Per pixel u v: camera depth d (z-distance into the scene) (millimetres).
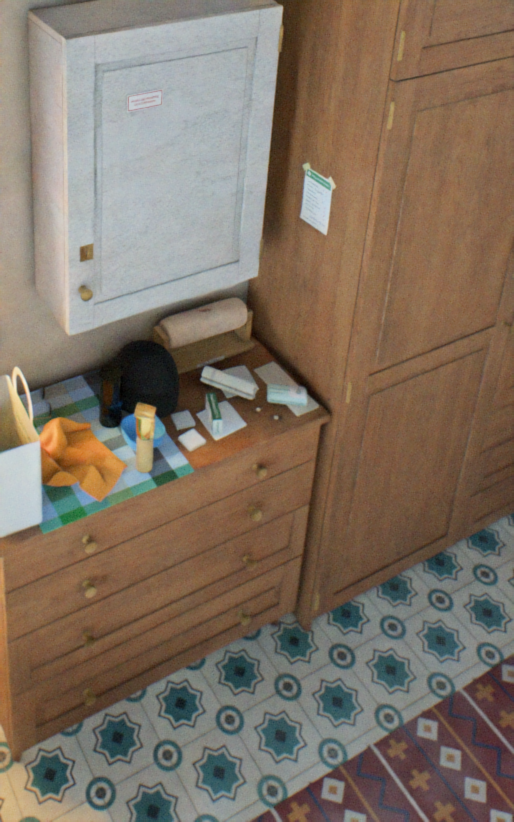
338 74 2121
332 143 2187
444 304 2372
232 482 2283
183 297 2250
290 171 2366
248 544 2421
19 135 2098
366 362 2297
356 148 2110
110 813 2258
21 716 2229
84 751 2391
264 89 2119
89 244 2040
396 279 2230
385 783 2330
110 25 1896
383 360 2334
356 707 2511
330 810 2270
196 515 2263
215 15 1976
